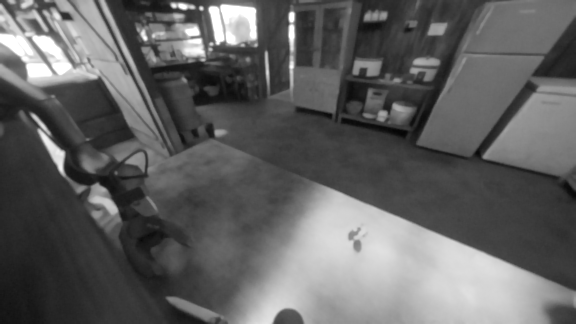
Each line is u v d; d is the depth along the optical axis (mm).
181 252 481
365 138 2603
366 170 2008
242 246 491
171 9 3518
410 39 2389
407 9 2227
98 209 566
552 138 1721
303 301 389
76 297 82
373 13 2350
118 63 1608
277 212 582
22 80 303
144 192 318
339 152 2313
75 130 368
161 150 2263
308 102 3196
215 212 586
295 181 701
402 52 2453
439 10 2088
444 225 1432
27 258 97
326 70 2746
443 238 502
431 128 2173
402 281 418
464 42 1811
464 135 2031
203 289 410
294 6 2556
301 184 687
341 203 609
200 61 4222
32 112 322
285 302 388
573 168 1691
